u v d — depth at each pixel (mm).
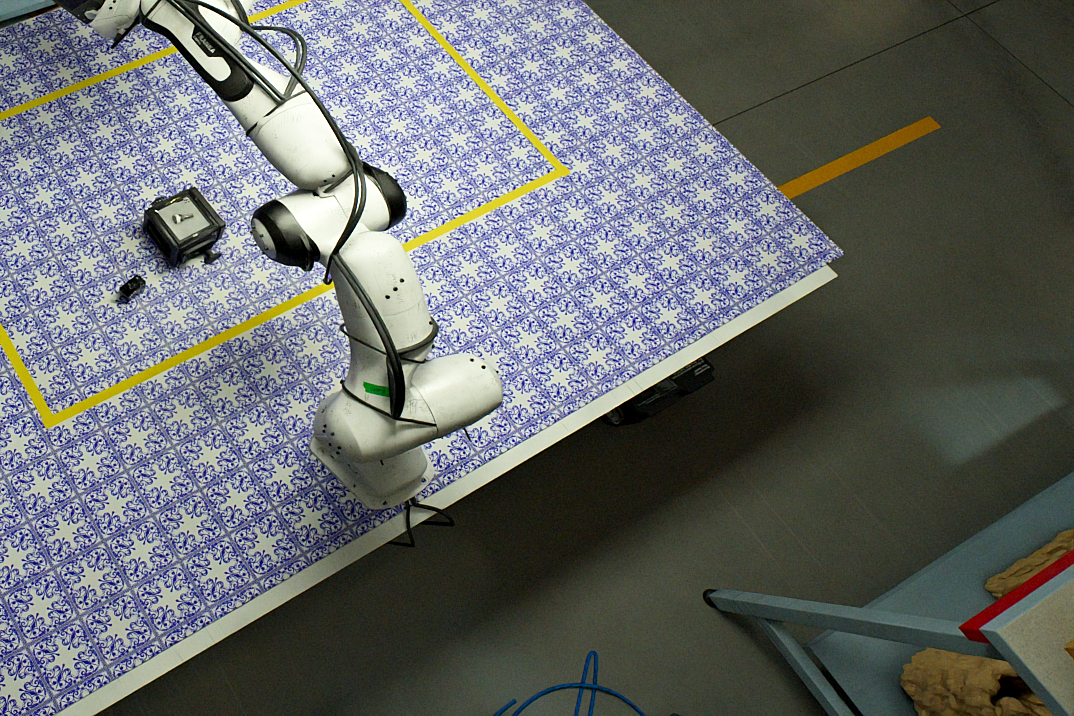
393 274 1107
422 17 1942
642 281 1673
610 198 1754
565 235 1710
